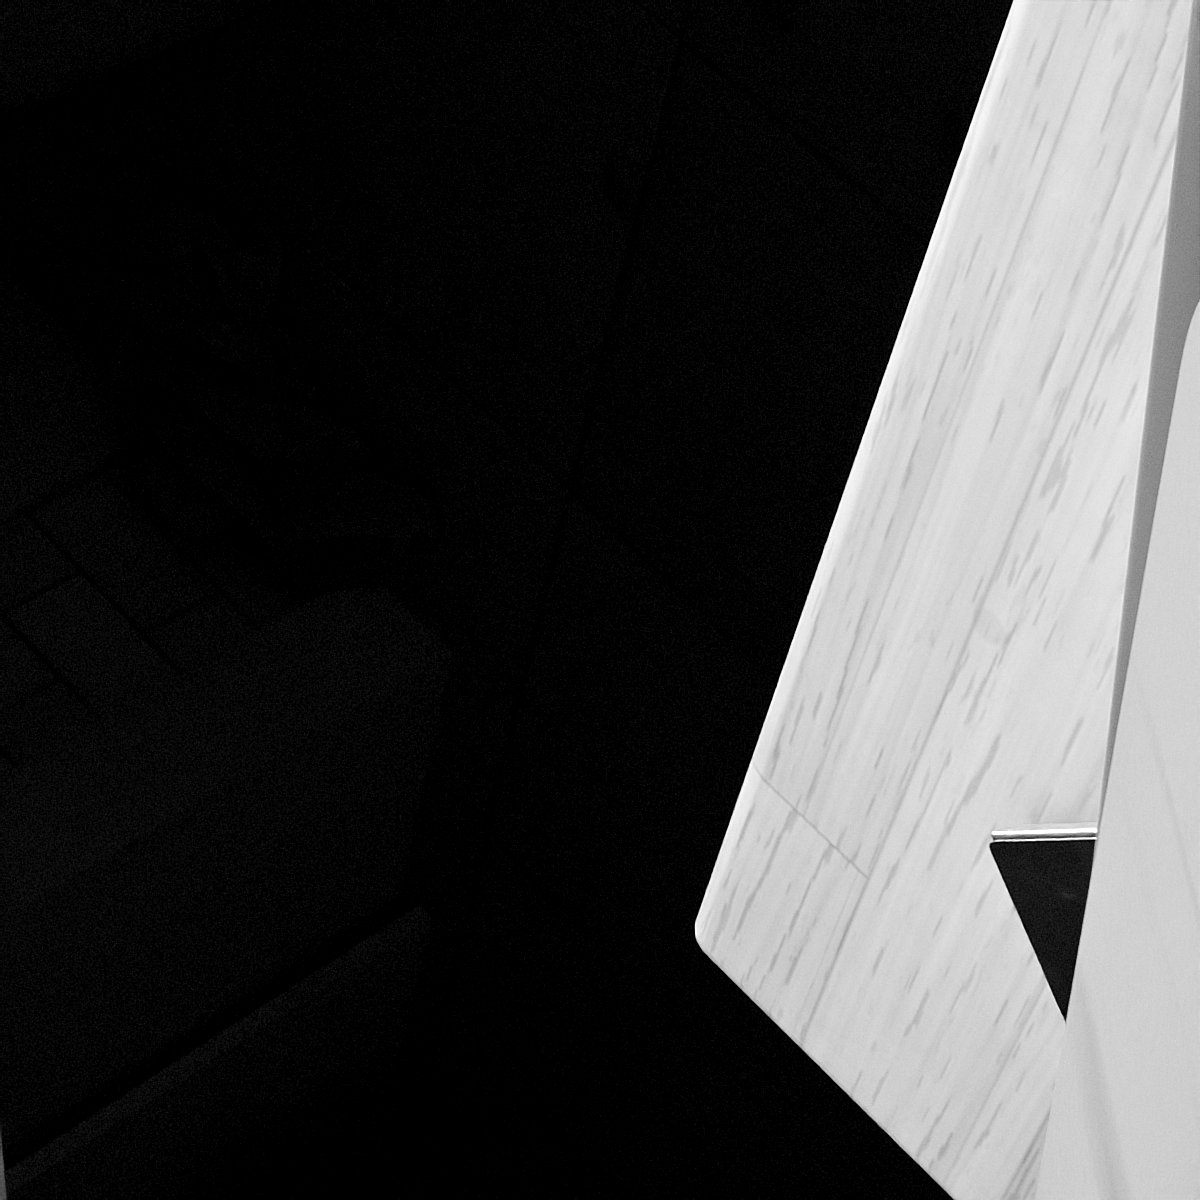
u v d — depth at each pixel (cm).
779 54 178.6
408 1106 279.1
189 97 228.6
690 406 200.3
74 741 225.6
